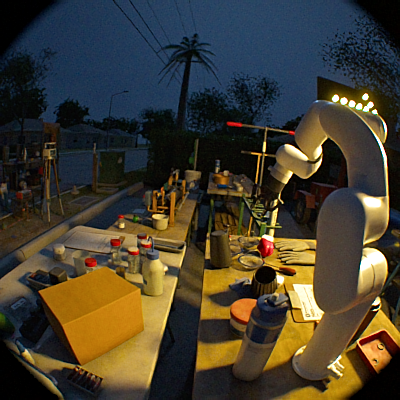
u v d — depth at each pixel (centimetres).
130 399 30.8
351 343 41.6
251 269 87.6
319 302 29.4
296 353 41.6
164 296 74.5
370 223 25.7
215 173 377.3
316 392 28.3
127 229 168.5
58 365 33.2
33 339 36.0
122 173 595.3
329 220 29.5
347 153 33.5
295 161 69.9
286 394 29.8
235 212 364.2
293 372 36.2
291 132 184.1
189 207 249.1
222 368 39.2
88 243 104.7
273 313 31.2
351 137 31.4
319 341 34.2
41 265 75.3
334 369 31.3
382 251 220.7
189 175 407.1
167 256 105.3
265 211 88.7
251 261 94.6
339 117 32.8
